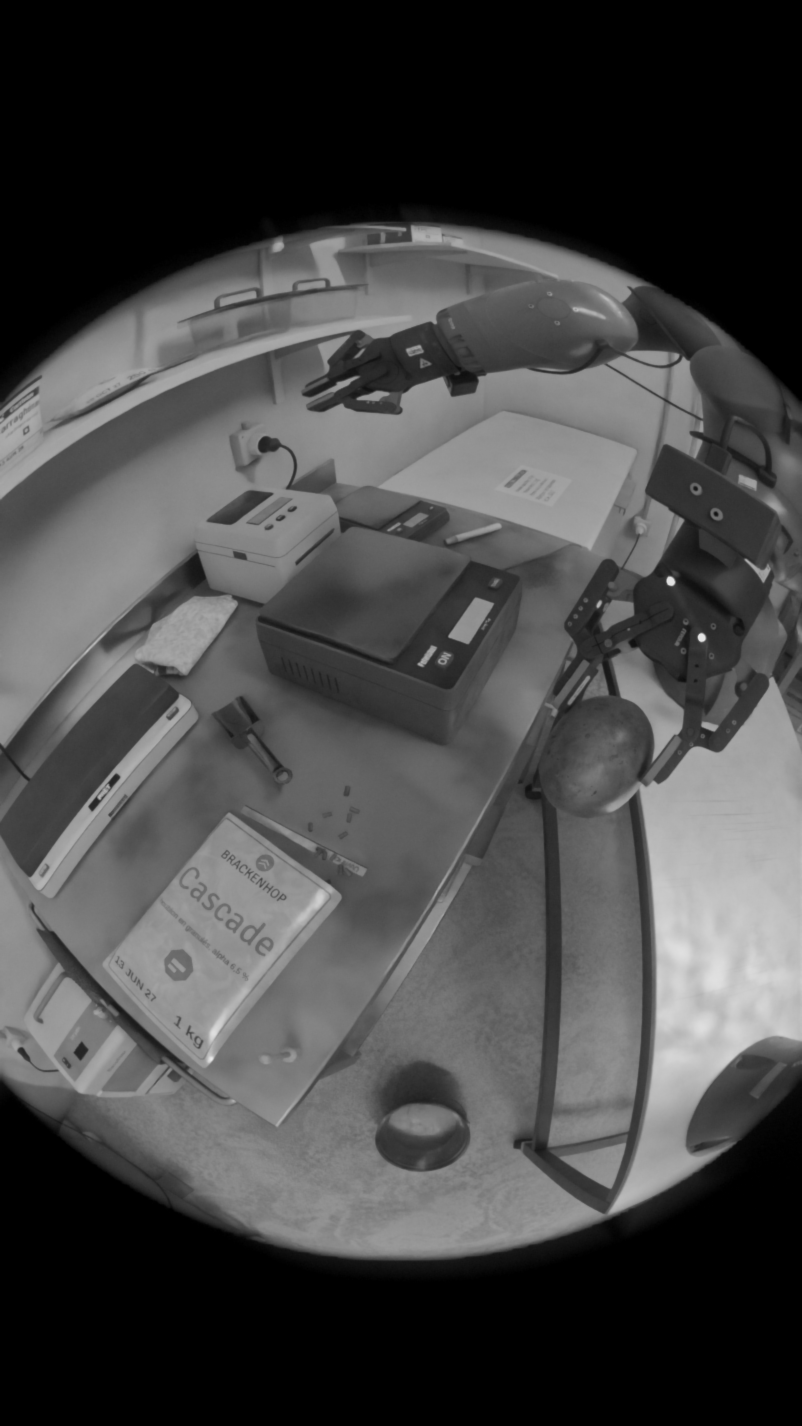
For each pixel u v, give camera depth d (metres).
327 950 0.509
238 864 0.529
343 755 0.651
